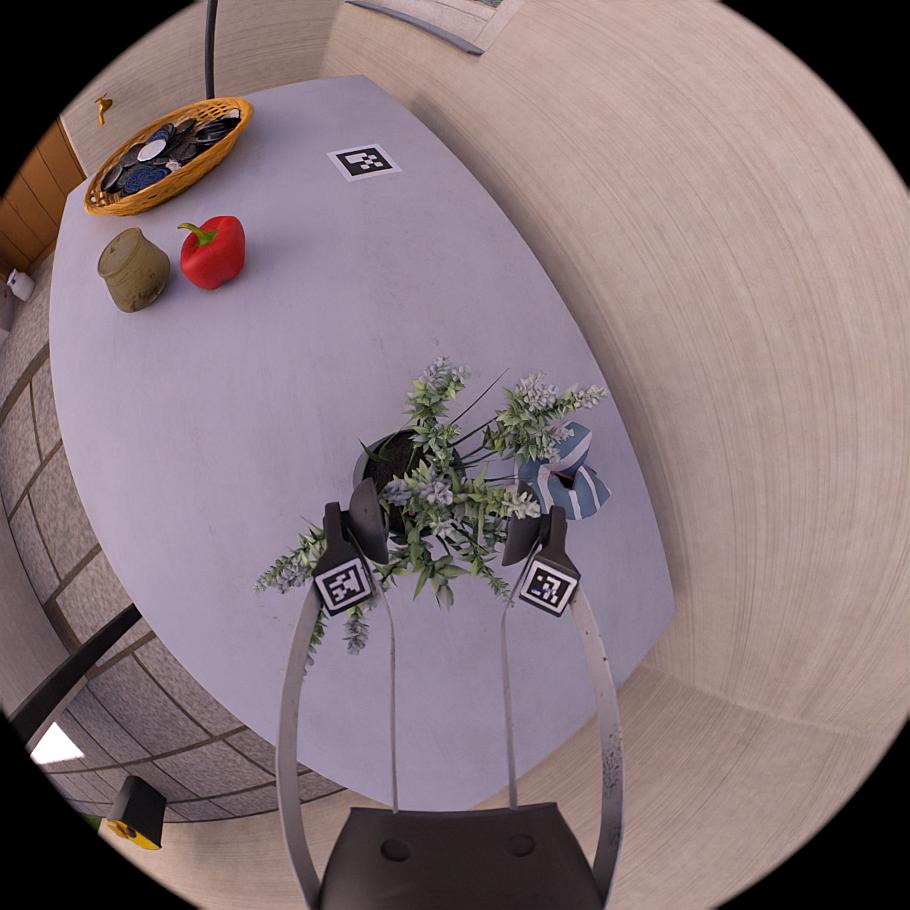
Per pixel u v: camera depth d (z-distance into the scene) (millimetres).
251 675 250
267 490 282
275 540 282
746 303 286
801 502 309
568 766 721
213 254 200
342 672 297
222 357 263
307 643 84
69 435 161
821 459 254
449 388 177
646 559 514
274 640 270
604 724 61
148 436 223
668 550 680
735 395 379
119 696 447
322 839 503
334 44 330
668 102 152
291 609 282
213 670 230
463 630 360
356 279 324
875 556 140
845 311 134
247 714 236
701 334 386
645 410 572
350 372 321
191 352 246
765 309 262
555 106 286
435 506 162
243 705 237
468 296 381
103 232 146
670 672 866
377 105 328
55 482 460
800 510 314
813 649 271
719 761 372
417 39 253
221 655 239
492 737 371
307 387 302
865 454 164
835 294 138
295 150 277
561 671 425
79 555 504
